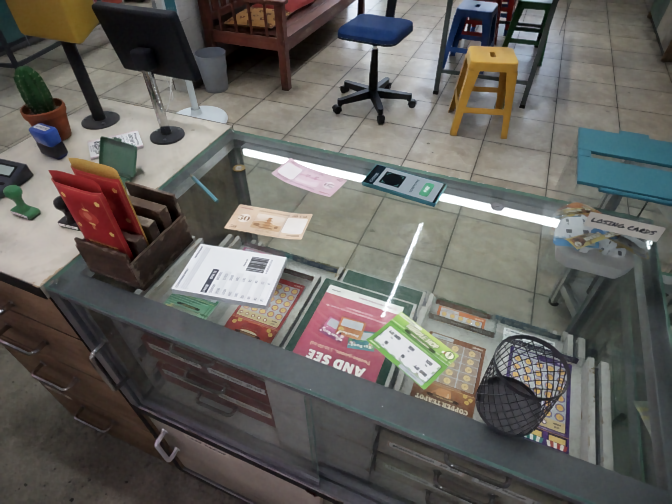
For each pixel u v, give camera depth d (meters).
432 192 0.818
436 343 0.587
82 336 0.767
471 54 2.545
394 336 0.596
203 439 0.905
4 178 0.853
